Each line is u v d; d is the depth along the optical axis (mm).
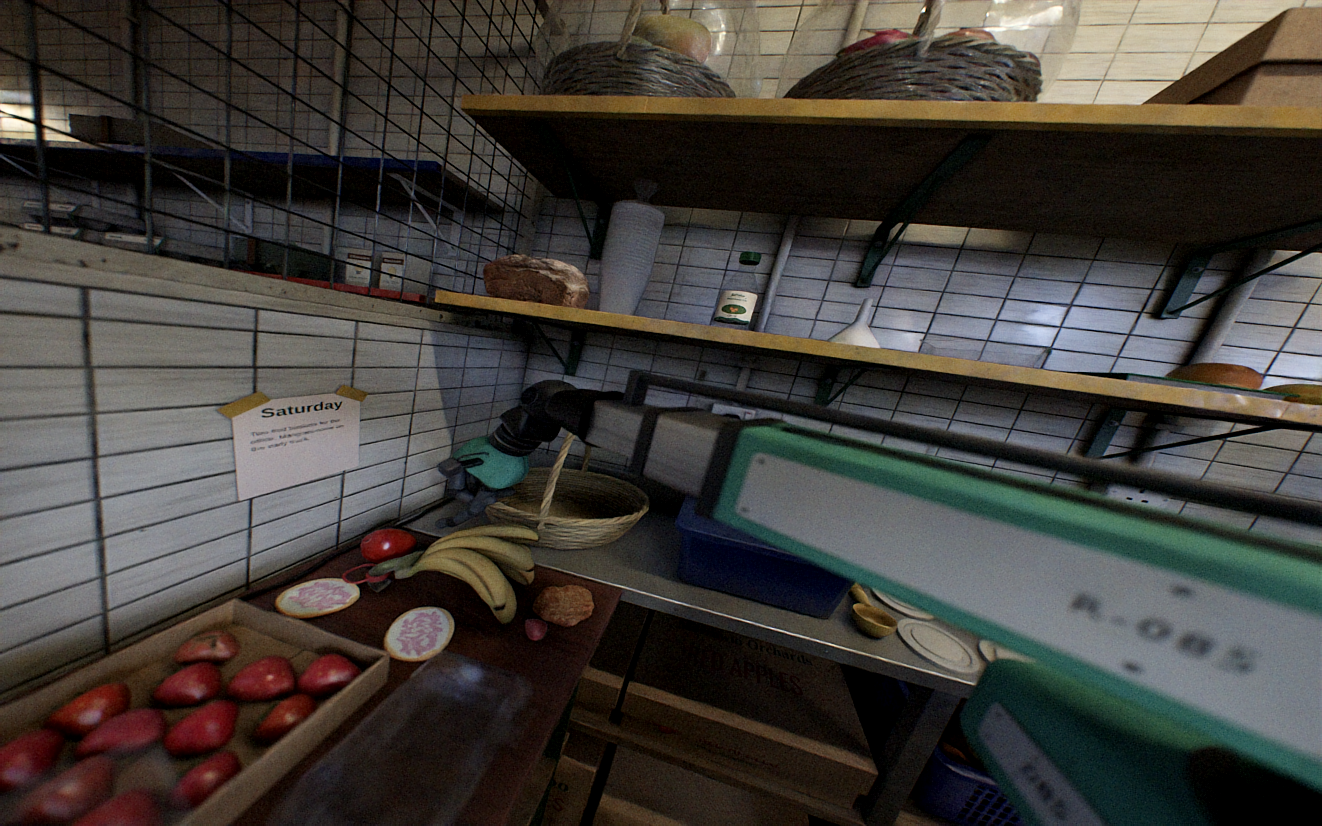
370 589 445
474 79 788
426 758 282
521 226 790
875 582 198
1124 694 145
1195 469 626
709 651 674
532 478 750
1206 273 585
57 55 1028
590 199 732
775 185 569
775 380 750
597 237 770
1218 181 413
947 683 445
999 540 166
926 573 183
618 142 516
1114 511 169
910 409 705
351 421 495
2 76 1086
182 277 339
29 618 291
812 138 445
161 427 329
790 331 730
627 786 659
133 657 302
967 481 188
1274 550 144
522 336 811
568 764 625
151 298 302
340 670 310
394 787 262
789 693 610
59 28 1012
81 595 313
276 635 354
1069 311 630
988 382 487
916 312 679
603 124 479
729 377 769
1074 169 430
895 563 191
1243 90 344
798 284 714
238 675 294
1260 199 433
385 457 566
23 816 206
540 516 546
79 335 275
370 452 538
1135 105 350
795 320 725
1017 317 647
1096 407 642
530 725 317
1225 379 468
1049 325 639
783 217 702
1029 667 230
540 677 363
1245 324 585
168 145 838
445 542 440
